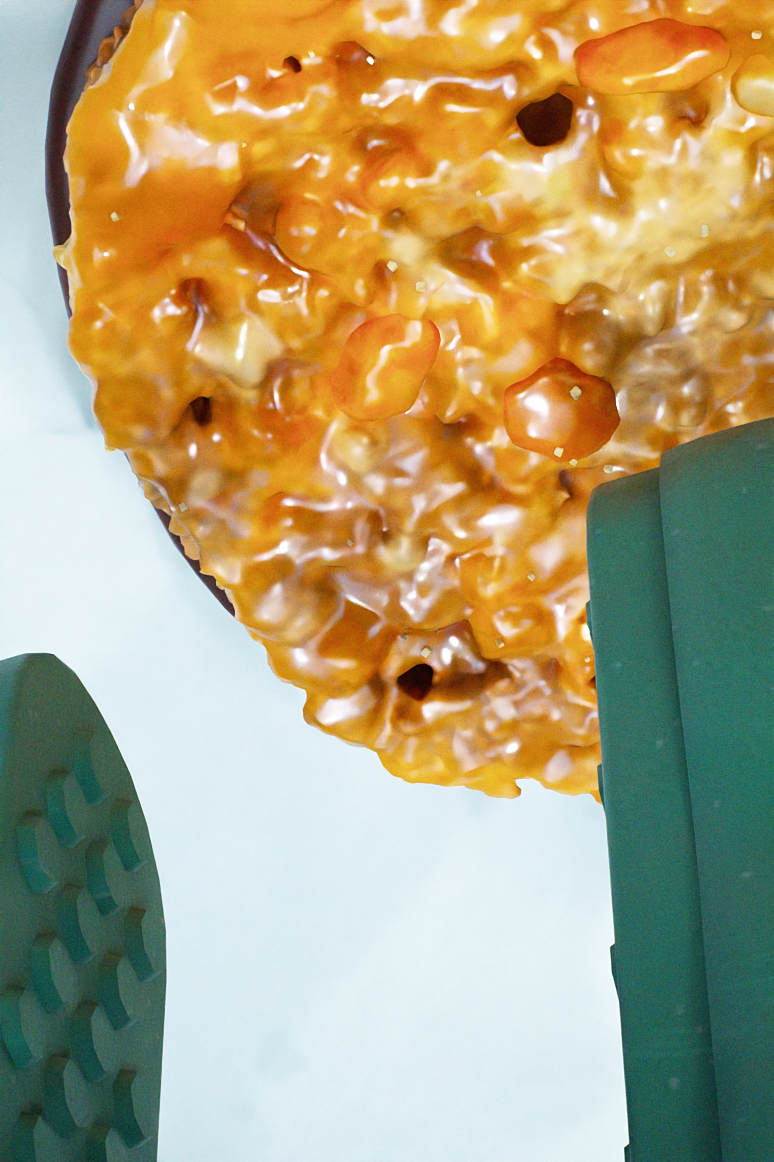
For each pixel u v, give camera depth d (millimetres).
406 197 143
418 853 178
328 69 140
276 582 155
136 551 166
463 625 158
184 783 175
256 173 143
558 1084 188
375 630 157
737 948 109
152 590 168
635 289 146
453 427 151
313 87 140
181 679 171
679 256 145
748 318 147
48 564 167
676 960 111
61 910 131
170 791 176
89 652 170
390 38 138
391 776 175
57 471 164
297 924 181
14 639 170
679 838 114
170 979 184
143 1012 138
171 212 143
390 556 154
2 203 155
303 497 153
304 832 177
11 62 150
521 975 183
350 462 151
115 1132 130
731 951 109
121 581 167
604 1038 185
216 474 152
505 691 159
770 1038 106
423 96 141
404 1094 188
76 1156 127
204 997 184
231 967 183
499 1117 189
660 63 137
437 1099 189
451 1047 186
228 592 156
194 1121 190
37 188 154
